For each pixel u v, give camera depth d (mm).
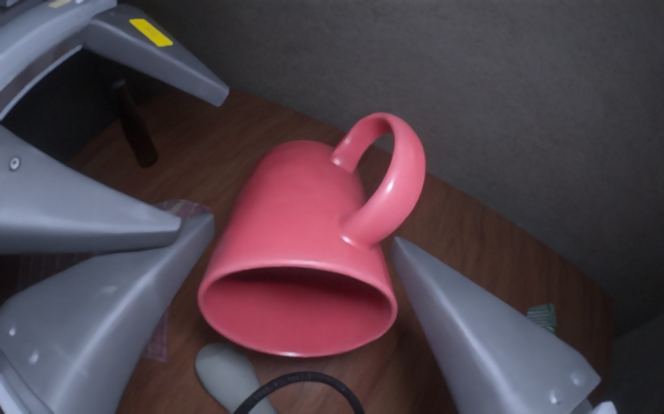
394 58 481
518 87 374
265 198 92
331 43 520
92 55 1145
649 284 292
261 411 207
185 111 617
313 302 137
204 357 220
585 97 279
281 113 654
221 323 93
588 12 153
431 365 310
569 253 532
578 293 411
